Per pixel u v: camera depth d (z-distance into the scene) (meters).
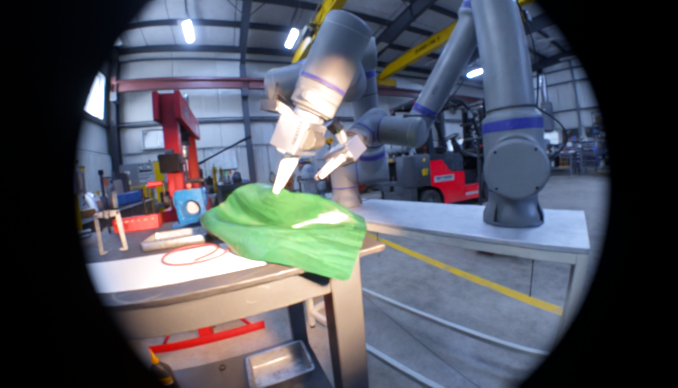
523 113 0.527
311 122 0.447
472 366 1.024
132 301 0.293
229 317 0.386
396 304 1.451
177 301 0.316
